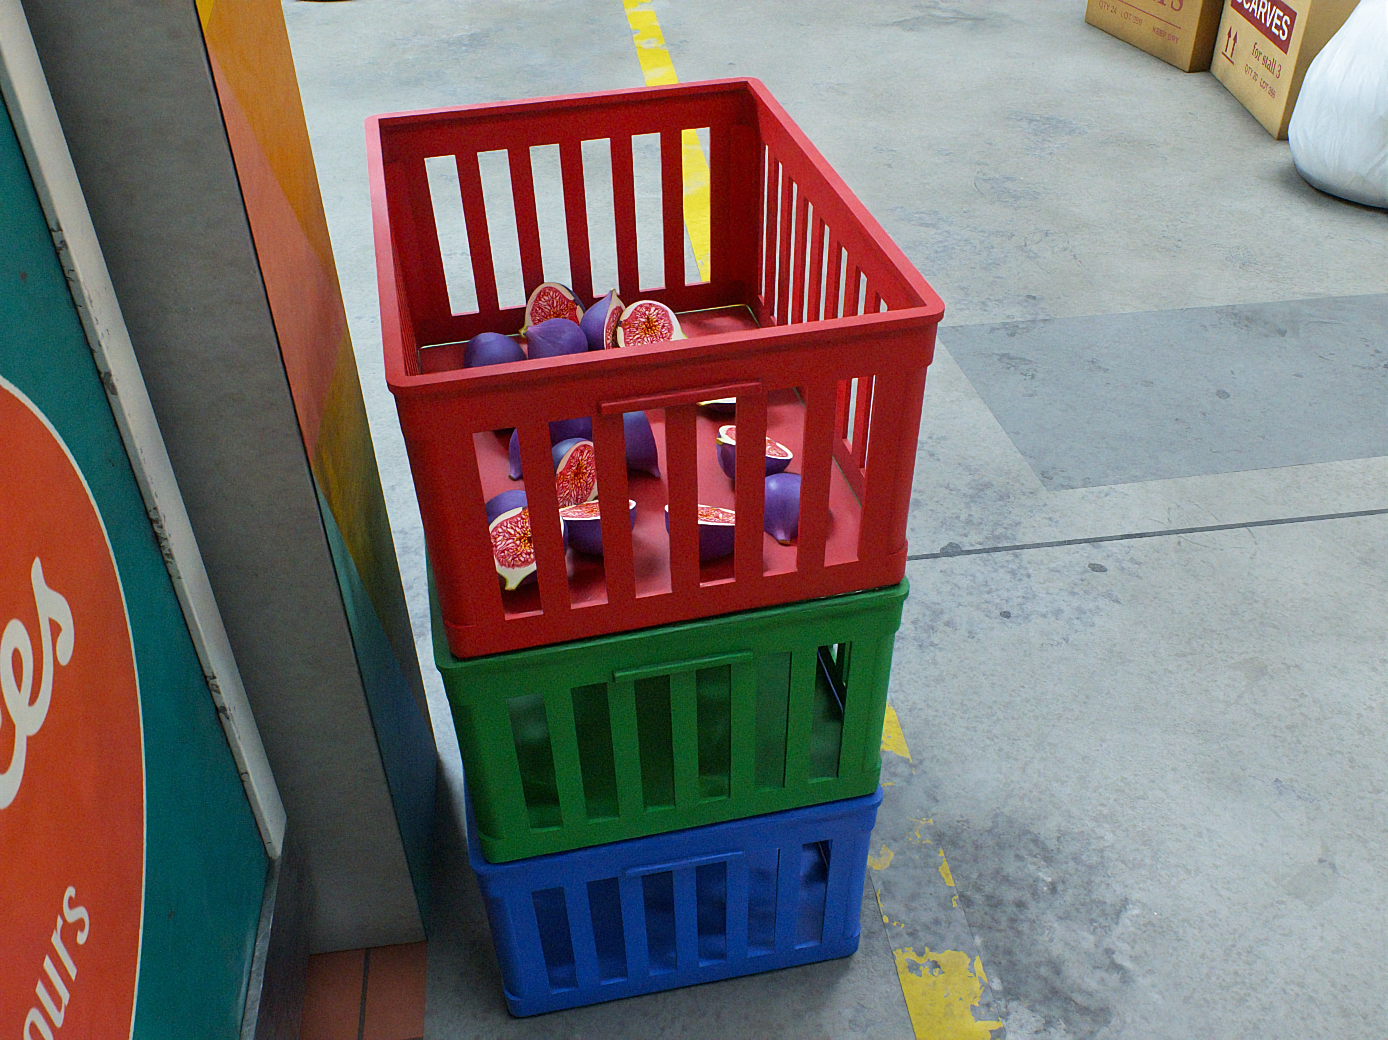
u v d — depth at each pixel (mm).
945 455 1648
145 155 669
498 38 3063
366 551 969
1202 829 1169
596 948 1078
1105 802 1196
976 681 1325
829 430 738
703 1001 1044
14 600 550
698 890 1122
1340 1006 1026
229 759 846
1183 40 2752
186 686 772
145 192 680
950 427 1699
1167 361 1819
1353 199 2199
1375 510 1536
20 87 588
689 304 1115
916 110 2622
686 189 2330
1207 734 1260
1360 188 2173
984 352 1850
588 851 918
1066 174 2348
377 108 2703
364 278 2081
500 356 1022
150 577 727
